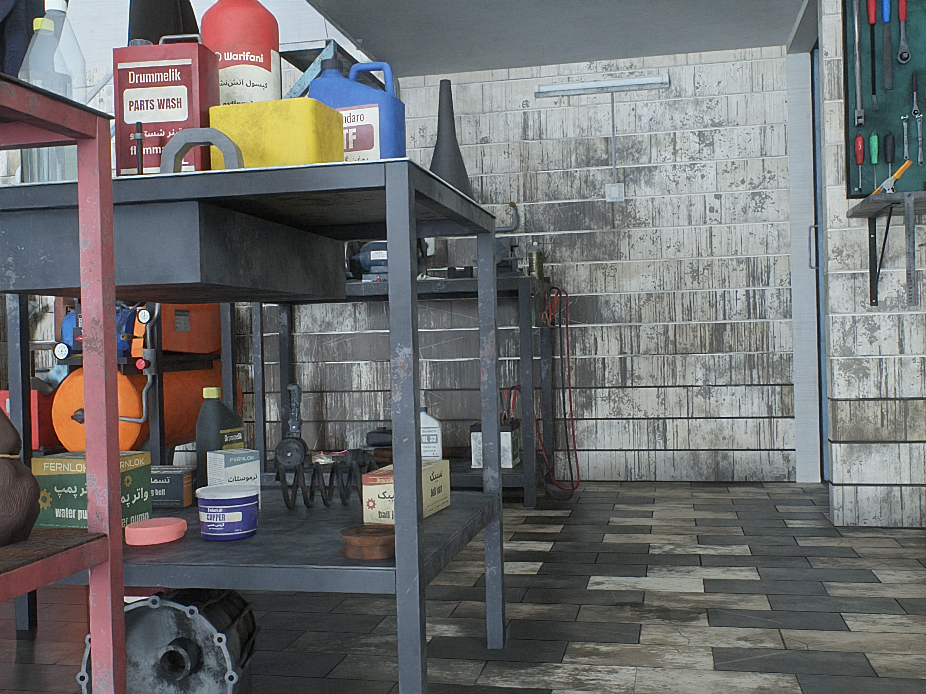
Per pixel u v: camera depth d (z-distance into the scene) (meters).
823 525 3.260
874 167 3.151
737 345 4.248
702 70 4.266
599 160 4.363
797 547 2.938
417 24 3.792
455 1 3.545
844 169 3.206
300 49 3.804
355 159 1.866
